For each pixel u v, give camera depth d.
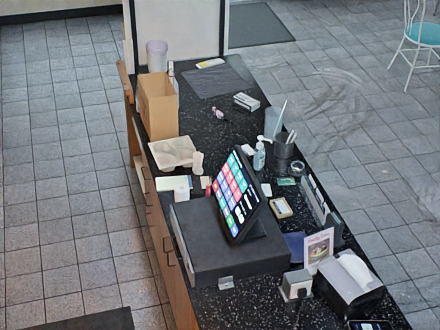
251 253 2.385
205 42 3.821
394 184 4.068
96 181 4.030
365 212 3.853
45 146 4.313
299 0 6.324
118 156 4.241
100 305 3.247
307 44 5.577
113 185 4.002
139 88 3.111
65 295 3.294
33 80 4.997
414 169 4.195
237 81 3.576
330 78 5.117
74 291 3.316
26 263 3.465
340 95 4.913
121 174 4.091
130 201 3.886
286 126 4.563
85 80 5.013
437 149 4.378
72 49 5.415
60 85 4.945
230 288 2.377
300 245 2.560
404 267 3.499
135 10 3.551
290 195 2.808
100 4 5.888
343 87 5.009
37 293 3.300
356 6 6.237
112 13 5.975
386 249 3.606
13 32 5.644
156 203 3.014
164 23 3.657
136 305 3.252
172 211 2.565
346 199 3.942
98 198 3.902
